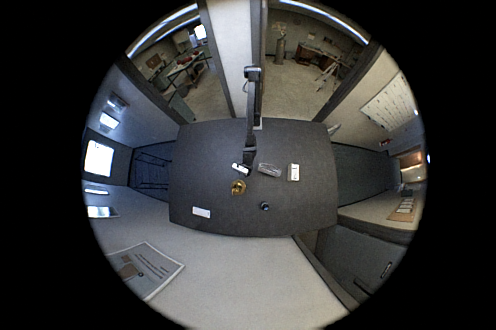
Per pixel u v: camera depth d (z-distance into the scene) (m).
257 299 0.173
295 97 2.051
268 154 0.830
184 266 0.291
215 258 0.450
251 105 0.418
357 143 1.523
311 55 1.995
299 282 0.246
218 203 0.749
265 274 0.343
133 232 0.295
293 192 0.759
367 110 0.602
